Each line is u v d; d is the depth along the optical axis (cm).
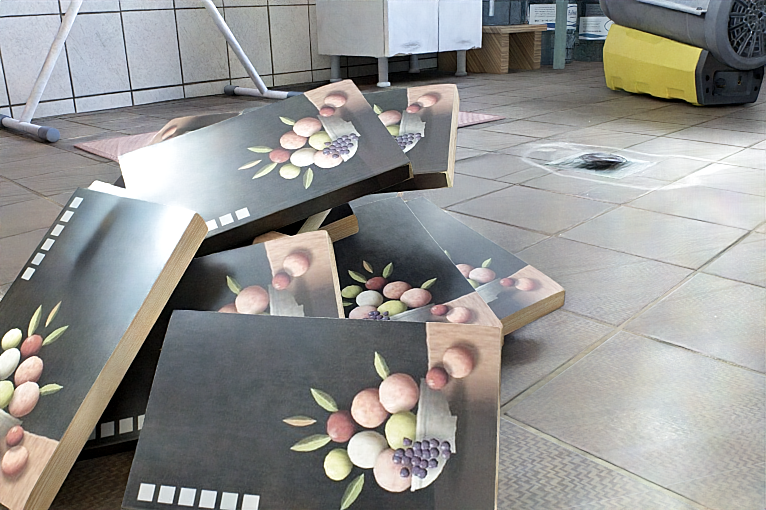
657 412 39.9
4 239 74.6
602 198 83.8
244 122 47.5
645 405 40.7
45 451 32.3
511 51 251.8
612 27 176.8
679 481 34.0
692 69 150.6
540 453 36.7
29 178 103.1
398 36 199.5
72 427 32.9
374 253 48.5
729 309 52.9
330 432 32.1
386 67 205.2
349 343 34.3
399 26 198.9
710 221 74.2
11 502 31.4
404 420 32.0
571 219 75.9
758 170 95.9
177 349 35.2
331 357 34.0
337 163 43.9
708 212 77.3
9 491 31.7
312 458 31.6
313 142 45.5
